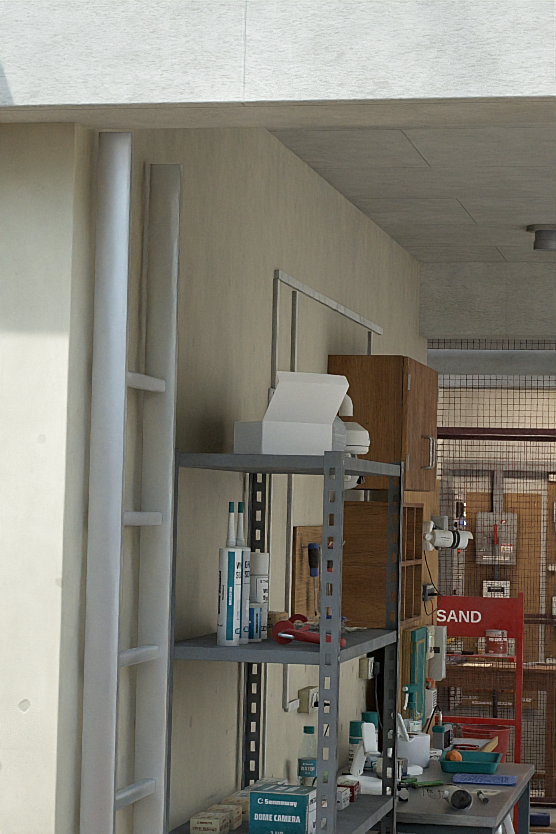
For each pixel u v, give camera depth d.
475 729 9.928
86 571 3.995
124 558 4.252
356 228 6.930
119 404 3.949
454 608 10.182
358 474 5.096
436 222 7.264
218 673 5.078
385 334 7.570
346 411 5.574
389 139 5.652
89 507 3.953
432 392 6.940
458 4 3.595
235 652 4.420
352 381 6.426
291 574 5.874
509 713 13.335
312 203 6.171
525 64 3.565
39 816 3.834
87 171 3.965
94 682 3.931
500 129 5.464
